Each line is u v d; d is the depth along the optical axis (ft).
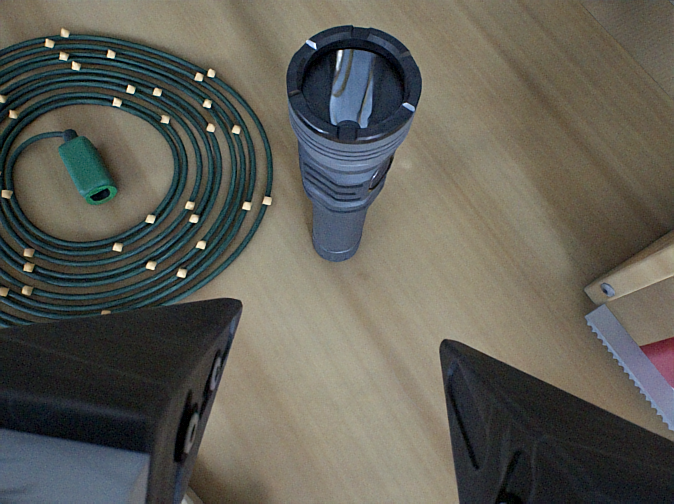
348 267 0.929
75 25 1.089
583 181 0.989
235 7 1.110
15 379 0.168
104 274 0.909
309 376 0.867
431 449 0.834
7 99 1.018
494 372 0.296
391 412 0.851
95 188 0.909
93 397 0.166
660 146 1.015
